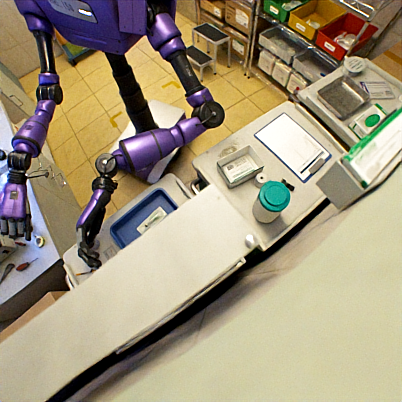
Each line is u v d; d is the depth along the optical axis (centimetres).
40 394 35.2
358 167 37.8
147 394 22.3
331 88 113.5
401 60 125.4
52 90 101.8
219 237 43.1
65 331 38.5
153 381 26.3
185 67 85.5
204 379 17.2
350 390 7.0
